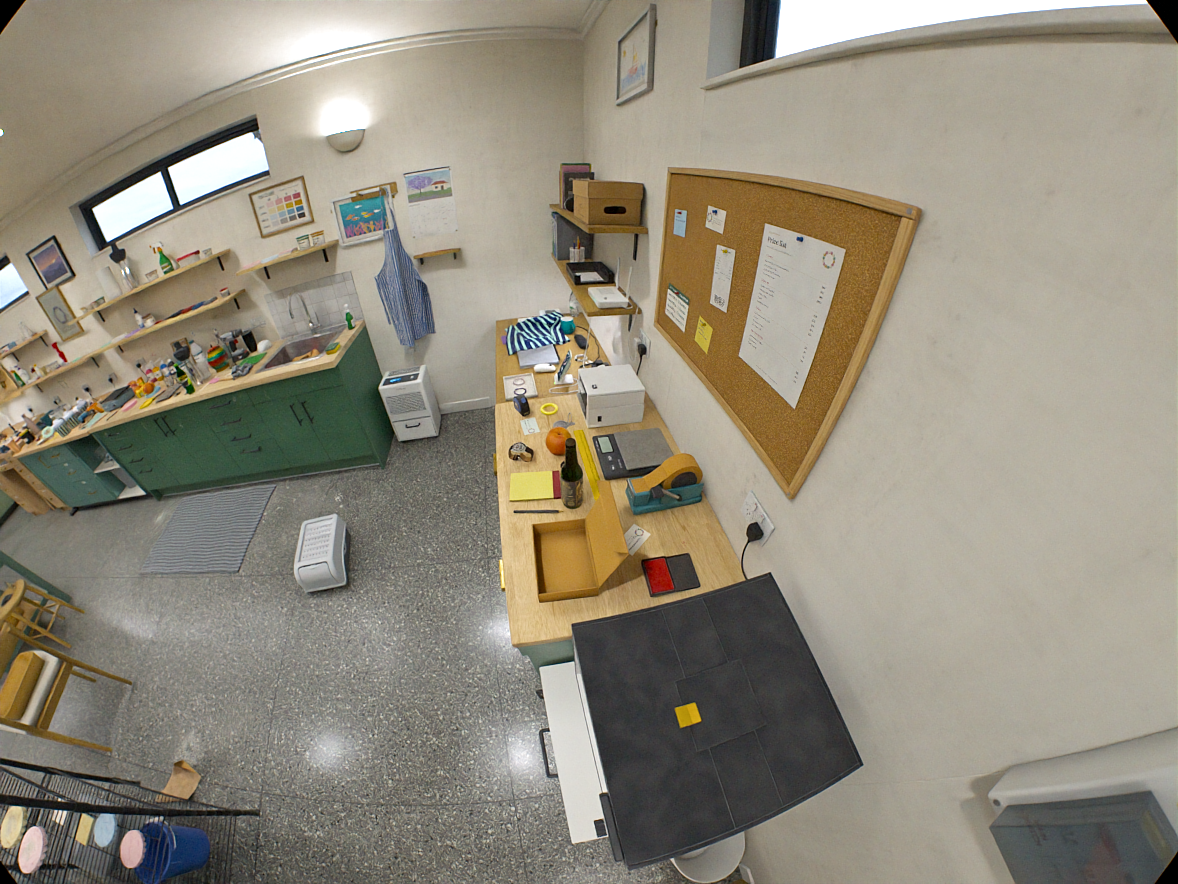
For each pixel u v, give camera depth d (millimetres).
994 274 217
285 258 1558
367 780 969
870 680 426
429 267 2030
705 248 787
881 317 376
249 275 1654
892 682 381
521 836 887
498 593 1707
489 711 1268
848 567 499
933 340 313
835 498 528
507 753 1138
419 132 1457
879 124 278
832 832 428
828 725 402
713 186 679
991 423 254
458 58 1222
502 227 1973
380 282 1989
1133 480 113
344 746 1056
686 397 1086
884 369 398
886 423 409
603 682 491
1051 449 189
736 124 544
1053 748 137
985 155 179
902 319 351
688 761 392
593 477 1085
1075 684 137
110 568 1386
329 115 1231
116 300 1180
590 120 1480
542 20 1086
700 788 361
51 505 1601
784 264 540
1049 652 171
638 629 558
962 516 296
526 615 766
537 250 2125
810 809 509
